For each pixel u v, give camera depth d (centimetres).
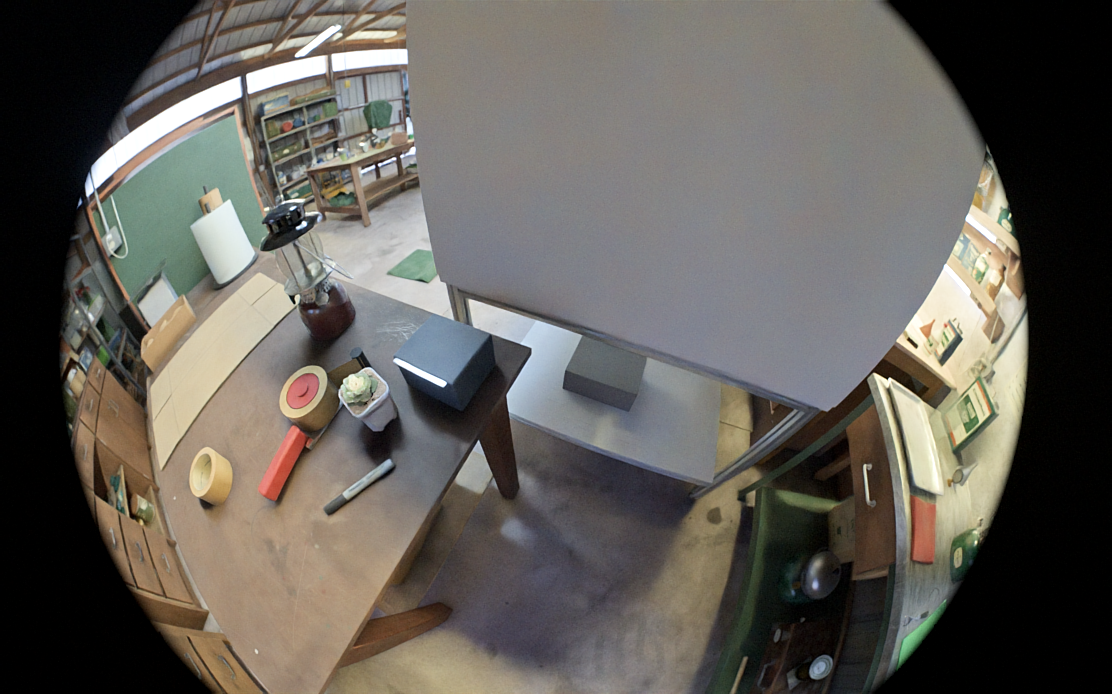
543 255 57.6
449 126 44.3
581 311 63.5
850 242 27.3
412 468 36.5
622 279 53.8
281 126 279.9
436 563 72.3
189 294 68.9
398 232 281.2
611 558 93.8
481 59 33.0
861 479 39.7
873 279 27.5
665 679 51.5
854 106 14.2
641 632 69.6
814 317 38.7
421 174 54.4
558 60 30.3
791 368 47.6
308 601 19.2
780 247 35.4
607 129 36.1
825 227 28.8
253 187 92.5
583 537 100.6
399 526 30.4
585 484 117.1
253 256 83.2
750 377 55.1
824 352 41.2
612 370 115.6
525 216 53.0
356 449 37.3
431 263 231.5
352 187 452.8
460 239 63.4
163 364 40.3
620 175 40.6
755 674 34.3
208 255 59.7
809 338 41.6
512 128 41.2
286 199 374.1
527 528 103.0
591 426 112.3
